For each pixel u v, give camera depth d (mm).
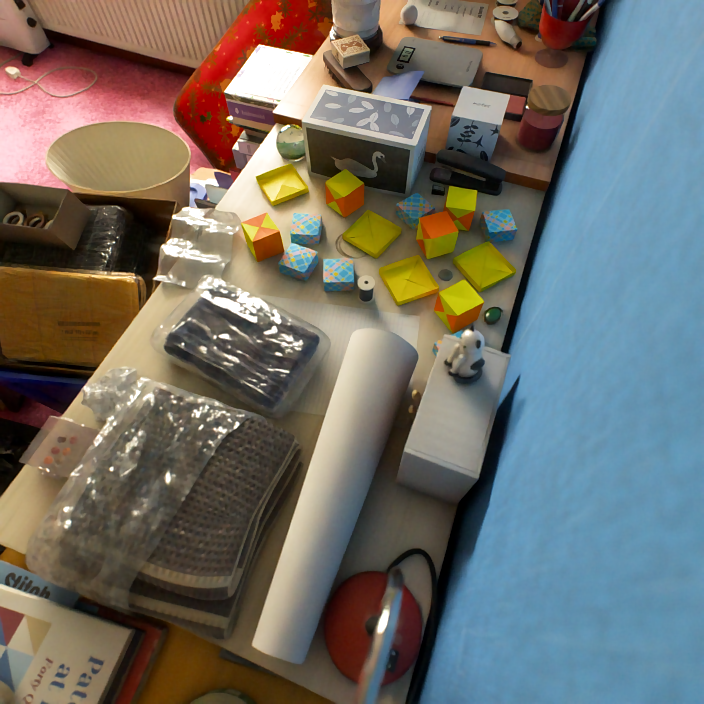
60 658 592
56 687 579
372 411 655
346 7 1088
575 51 1183
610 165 518
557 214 808
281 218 957
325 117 911
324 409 756
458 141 978
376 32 1163
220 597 589
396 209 948
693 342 212
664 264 275
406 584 637
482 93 968
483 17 1258
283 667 594
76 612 616
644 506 206
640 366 259
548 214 942
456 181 995
